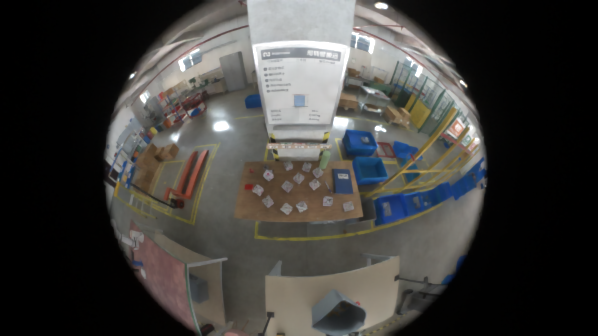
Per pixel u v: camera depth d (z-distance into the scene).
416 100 2.555
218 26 1.610
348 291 0.562
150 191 1.626
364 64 3.349
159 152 2.053
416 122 2.890
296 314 0.467
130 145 2.756
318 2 0.144
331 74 0.488
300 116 0.747
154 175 1.821
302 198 1.010
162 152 2.180
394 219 1.342
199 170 1.987
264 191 1.043
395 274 0.557
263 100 0.631
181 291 0.336
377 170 1.865
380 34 1.803
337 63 0.428
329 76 0.500
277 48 0.370
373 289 0.527
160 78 2.265
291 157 1.170
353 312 0.380
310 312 0.476
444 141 2.811
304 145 0.929
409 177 1.821
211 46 2.345
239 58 3.037
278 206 0.973
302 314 0.466
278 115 0.738
